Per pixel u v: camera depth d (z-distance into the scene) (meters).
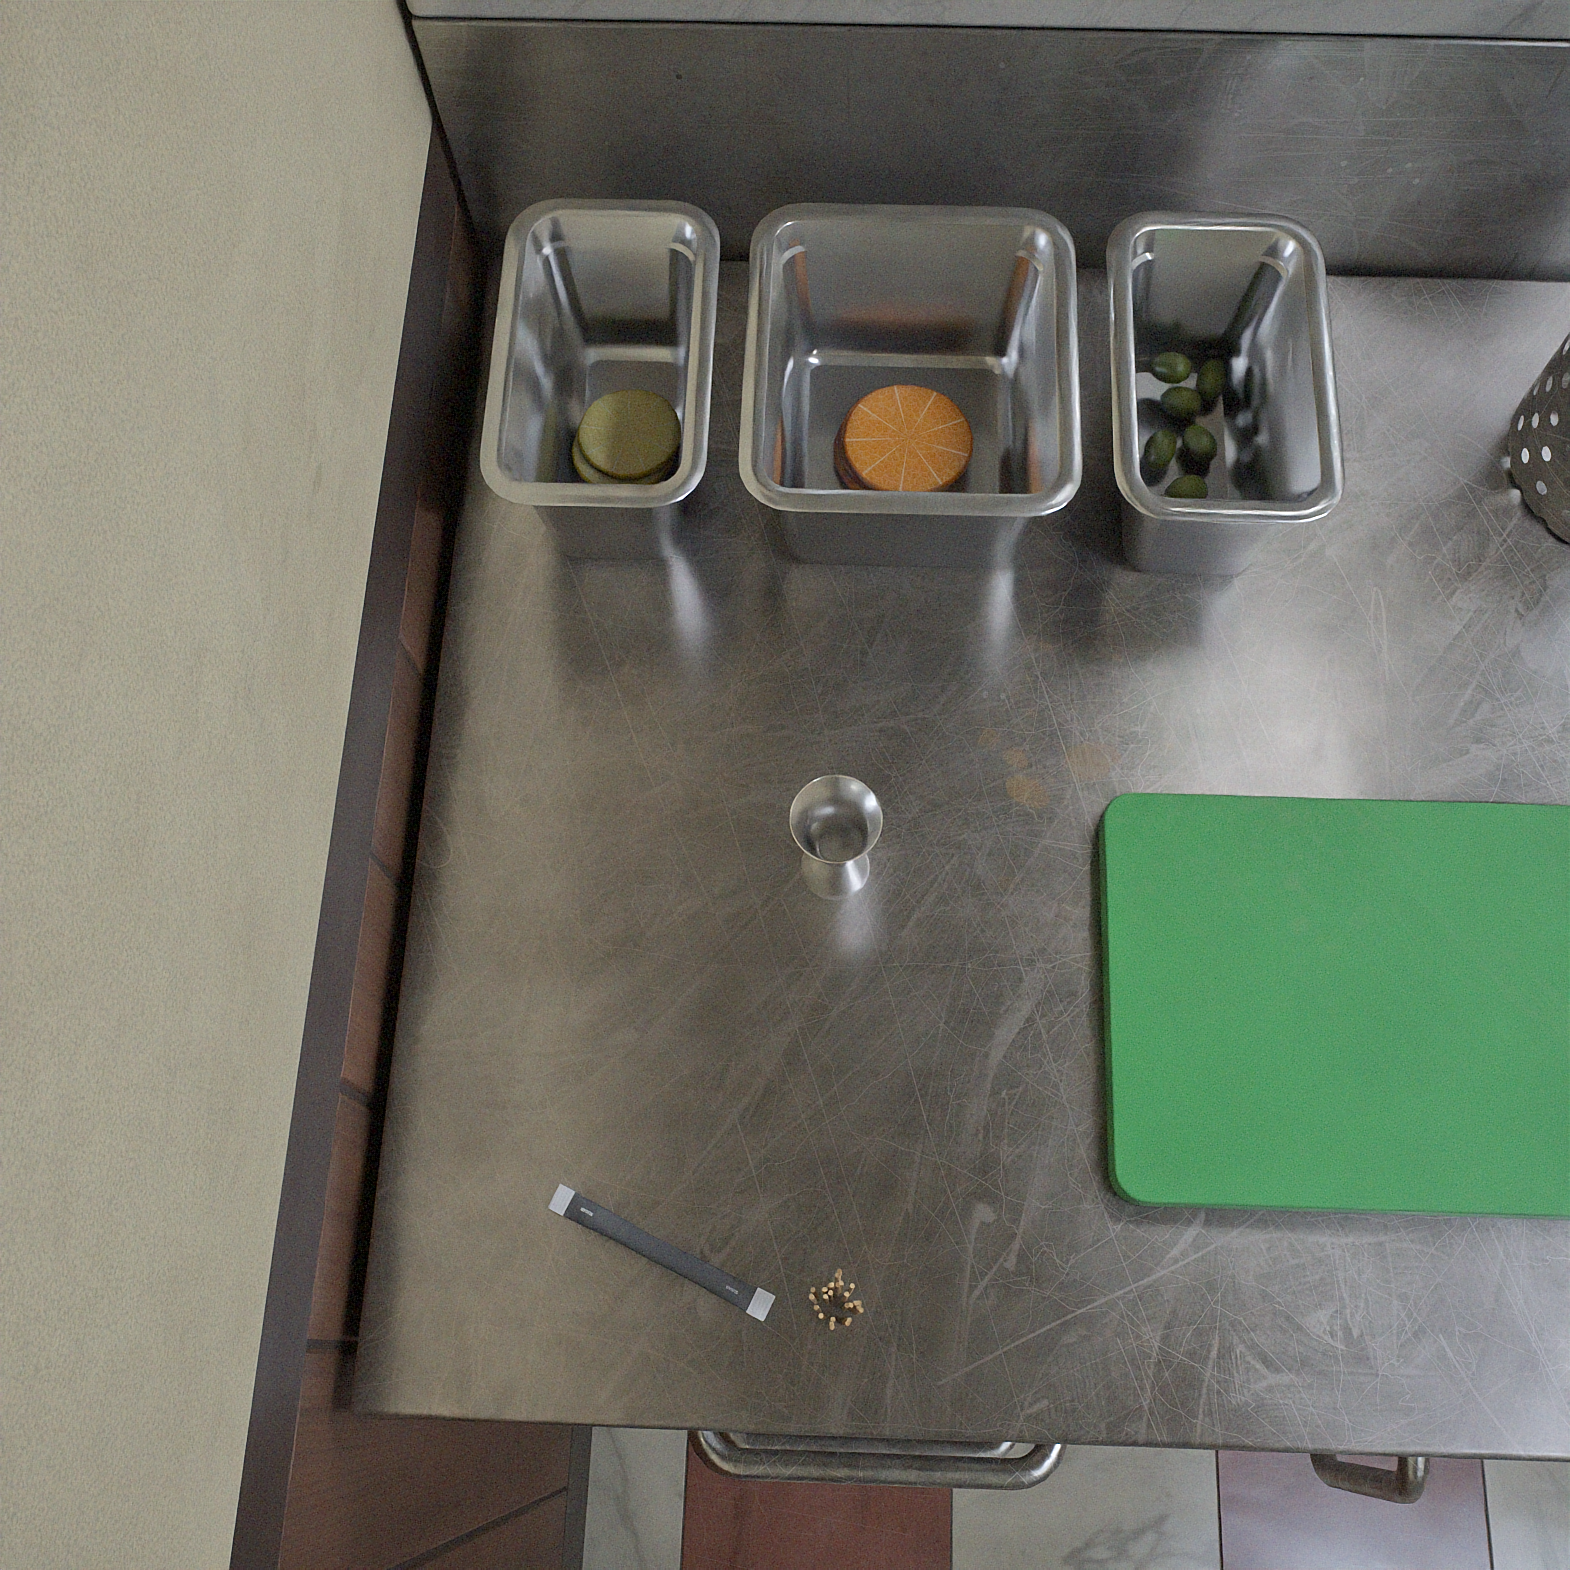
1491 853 0.776
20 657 0.432
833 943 0.784
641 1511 1.523
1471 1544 1.504
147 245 0.501
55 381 0.446
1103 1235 0.736
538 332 0.818
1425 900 0.769
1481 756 0.812
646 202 0.812
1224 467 0.869
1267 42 0.760
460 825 0.807
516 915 0.791
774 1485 1.529
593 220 0.812
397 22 0.763
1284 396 0.805
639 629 0.842
